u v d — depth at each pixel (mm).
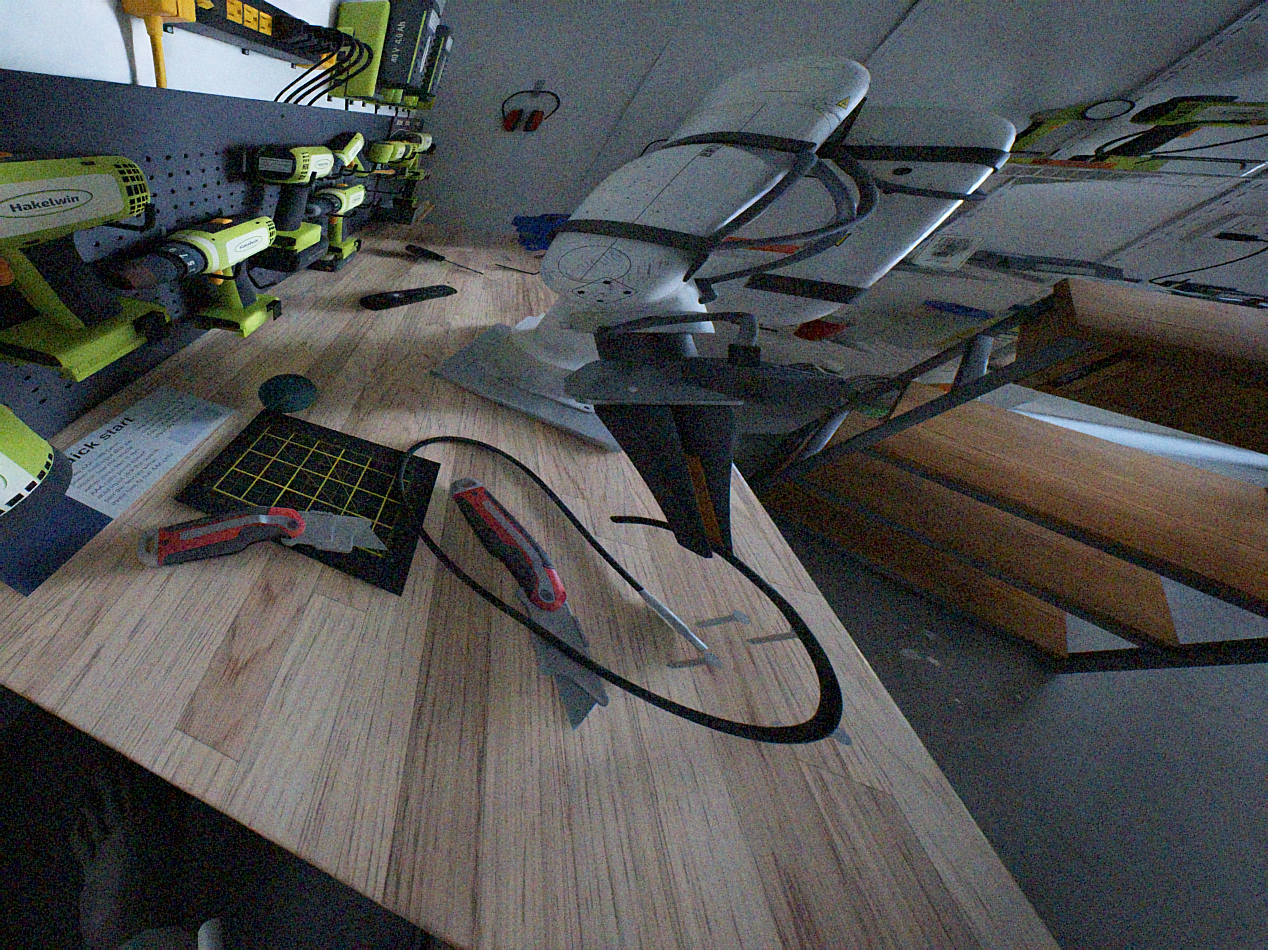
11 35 267
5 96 240
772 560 307
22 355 268
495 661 240
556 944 157
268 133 522
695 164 234
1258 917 522
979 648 791
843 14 986
